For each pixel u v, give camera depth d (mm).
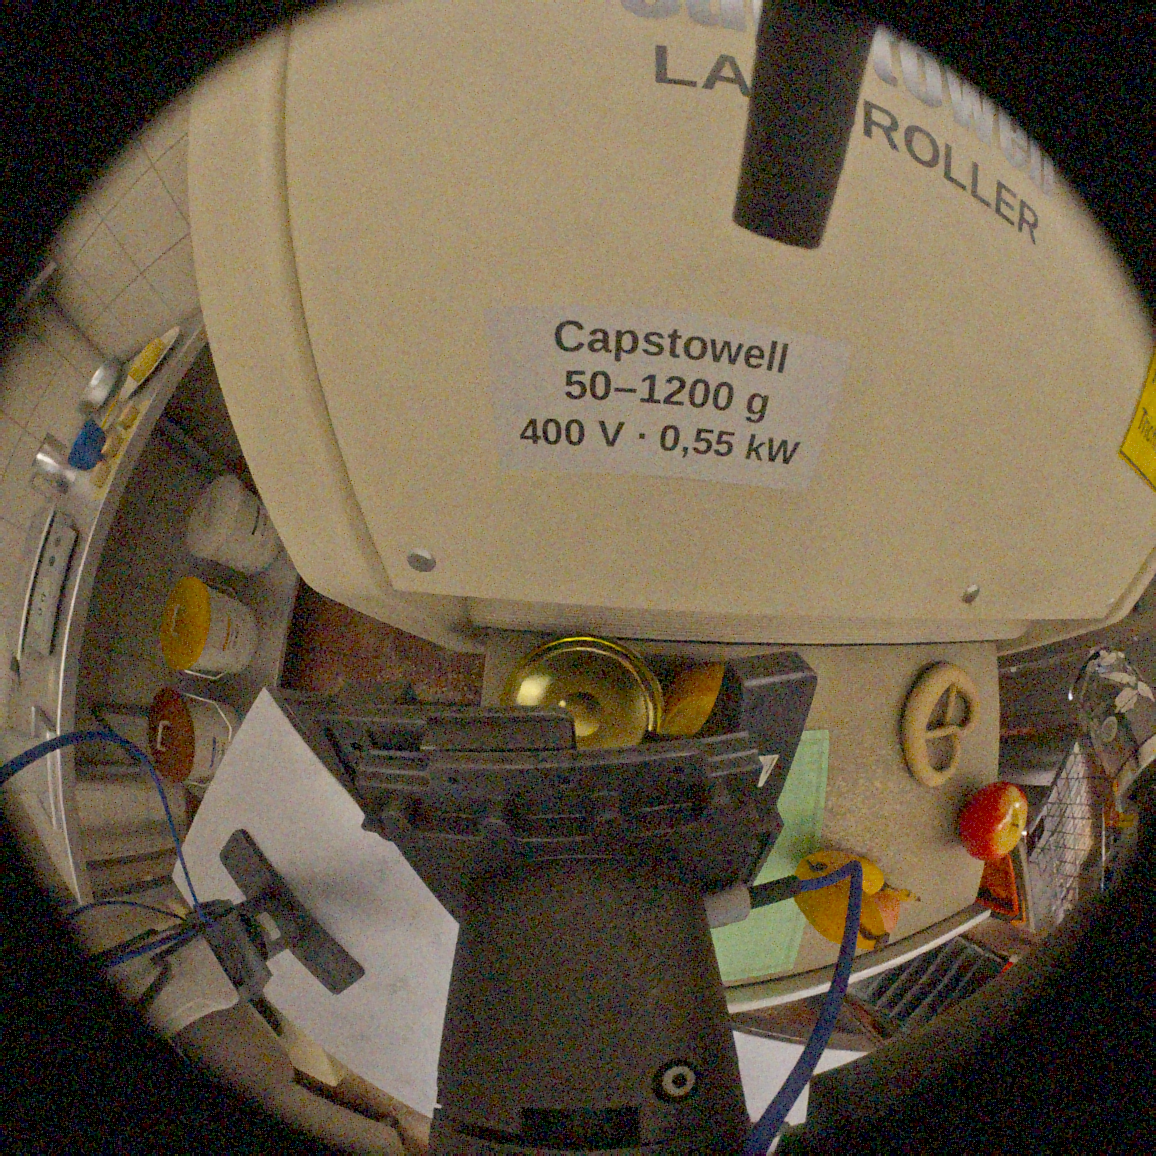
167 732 618
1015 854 303
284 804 268
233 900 222
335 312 76
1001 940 528
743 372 82
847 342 72
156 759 590
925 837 206
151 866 328
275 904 209
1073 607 119
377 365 87
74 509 348
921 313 61
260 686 901
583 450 102
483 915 55
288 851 252
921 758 216
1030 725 552
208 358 651
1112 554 86
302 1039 364
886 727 244
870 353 72
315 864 250
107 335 413
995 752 219
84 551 308
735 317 74
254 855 238
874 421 85
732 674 84
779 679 78
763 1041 169
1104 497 69
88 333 362
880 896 174
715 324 75
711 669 218
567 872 59
